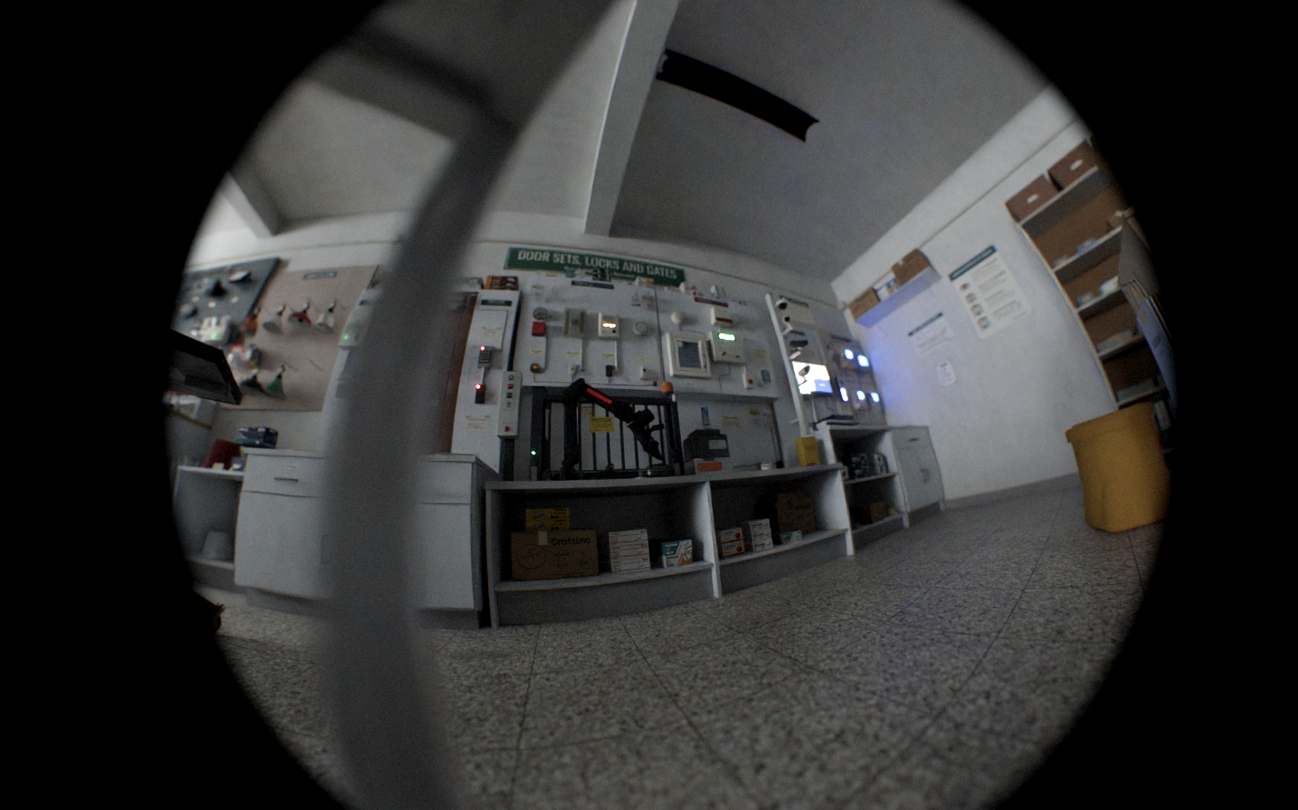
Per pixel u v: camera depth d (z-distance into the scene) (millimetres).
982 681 271
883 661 452
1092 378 1018
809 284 3205
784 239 2762
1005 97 938
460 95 137
